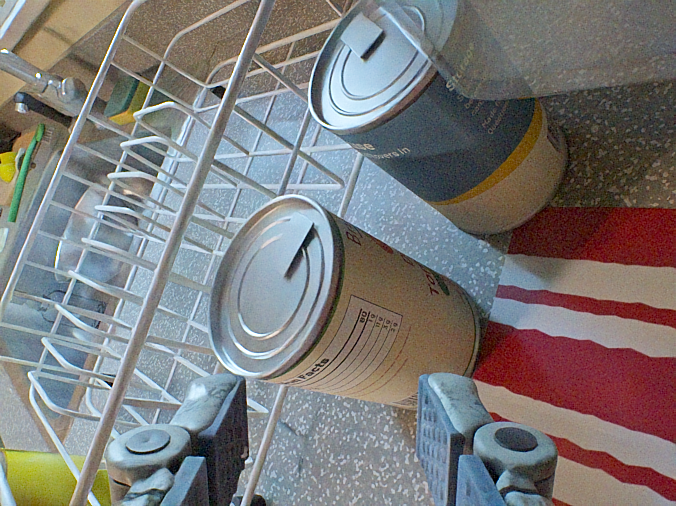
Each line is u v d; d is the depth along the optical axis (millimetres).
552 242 227
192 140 563
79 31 758
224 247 432
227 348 195
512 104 193
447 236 270
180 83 650
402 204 302
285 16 505
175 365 384
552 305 217
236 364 188
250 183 250
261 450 280
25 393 672
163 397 380
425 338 202
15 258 1087
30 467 370
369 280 177
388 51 187
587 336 202
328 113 201
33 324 1087
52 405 333
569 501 186
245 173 409
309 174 380
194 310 391
